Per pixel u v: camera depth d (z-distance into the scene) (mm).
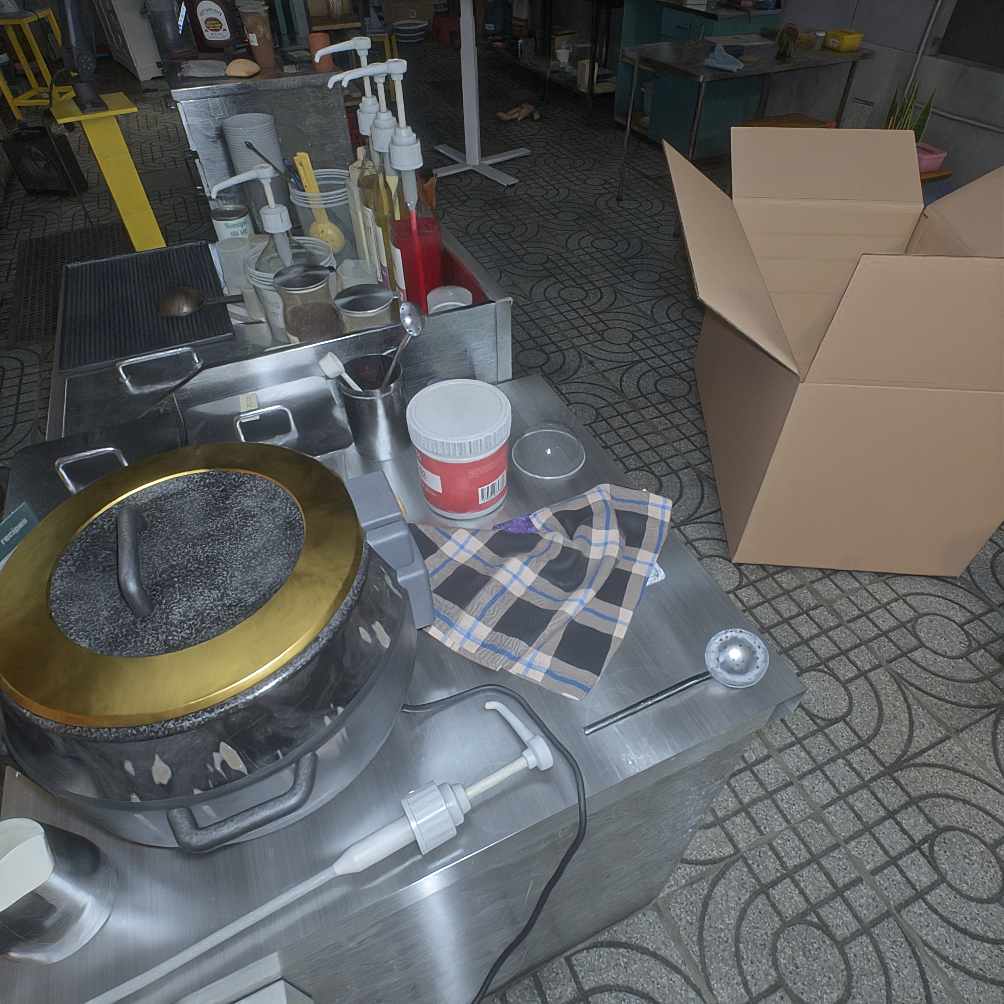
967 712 1499
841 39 3077
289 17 2641
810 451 1504
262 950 484
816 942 1185
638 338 2666
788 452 1512
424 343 901
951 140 3040
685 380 2451
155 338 1106
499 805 556
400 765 582
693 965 1162
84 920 476
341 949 561
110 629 451
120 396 986
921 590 1747
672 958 1170
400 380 814
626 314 2806
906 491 1564
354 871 500
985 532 1634
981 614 1691
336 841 537
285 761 454
